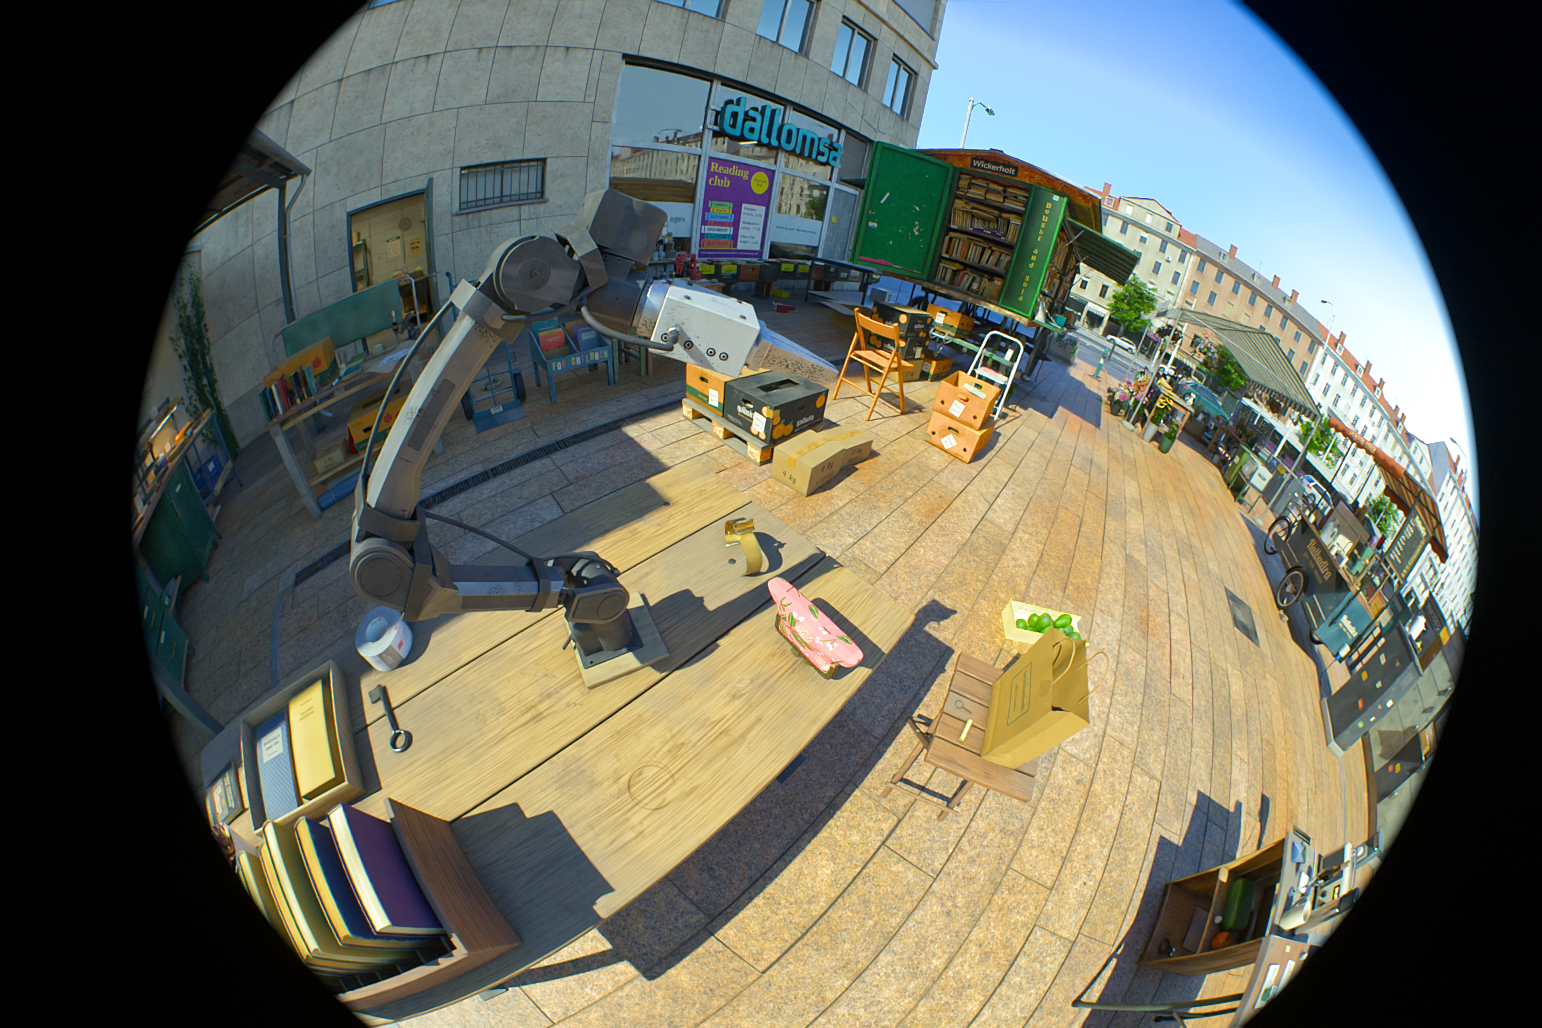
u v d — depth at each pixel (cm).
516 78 189.3
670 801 39.9
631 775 41.2
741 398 224.2
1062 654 76.7
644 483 86.4
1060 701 70.6
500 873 25.4
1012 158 233.9
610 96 295.7
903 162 275.9
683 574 68.8
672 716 49.0
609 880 29.9
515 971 15.5
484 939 14.4
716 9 266.2
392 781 26.8
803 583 72.0
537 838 31.0
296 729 19.4
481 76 153.7
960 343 368.8
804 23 360.0
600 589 43.4
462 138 201.5
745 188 579.1
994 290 327.8
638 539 73.2
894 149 265.4
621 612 48.4
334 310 107.1
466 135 202.6
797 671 58.1
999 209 298.5
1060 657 77.5
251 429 135.1
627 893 29.3
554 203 356.5
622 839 34.5
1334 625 124.9
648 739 45.6
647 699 50.0
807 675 57.8
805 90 474.8
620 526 74.9
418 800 27.1
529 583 36.9
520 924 21.2
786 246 817.5
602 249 25.2
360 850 10.1
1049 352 884.7
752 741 48.4
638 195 712.1
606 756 42.3
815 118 563.8
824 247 819.1
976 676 94.3
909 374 399.1
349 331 124.7
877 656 62.3
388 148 132.3
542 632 53.7
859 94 547.9
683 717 49.2
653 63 299.9
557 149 305.6
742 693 53.8
